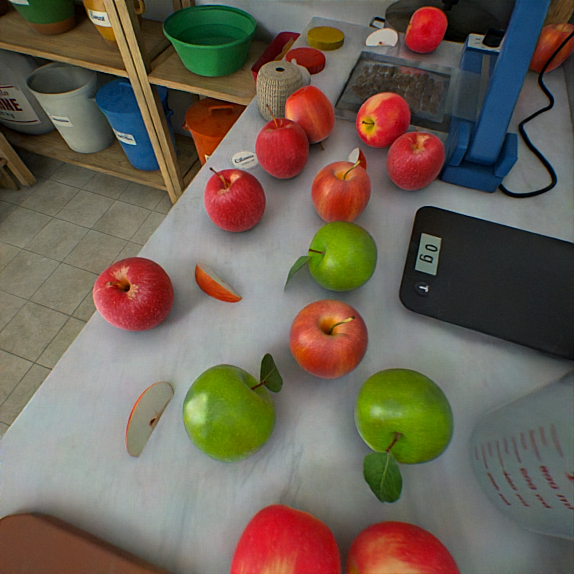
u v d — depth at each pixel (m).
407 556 0.221
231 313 0.388
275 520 0.236
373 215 0.473
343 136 0.564
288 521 0.234
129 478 0.300
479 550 0.280
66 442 0.314
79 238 1.527
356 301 0.400
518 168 0.534
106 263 1.460
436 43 0.682
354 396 0.343
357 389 0.346
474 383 0.353
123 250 1.499
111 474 0.301
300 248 0.439
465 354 0.369
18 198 1.645
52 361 1.230
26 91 1.566
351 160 0.520
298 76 0.529
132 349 0.362
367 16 1.110
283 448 0.316
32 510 0.286
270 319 0.385
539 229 0.468
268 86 0.526
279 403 0.337
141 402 0.311
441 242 0.427
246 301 0.396
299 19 1.182
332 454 0.314
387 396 0.272
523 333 0.364
